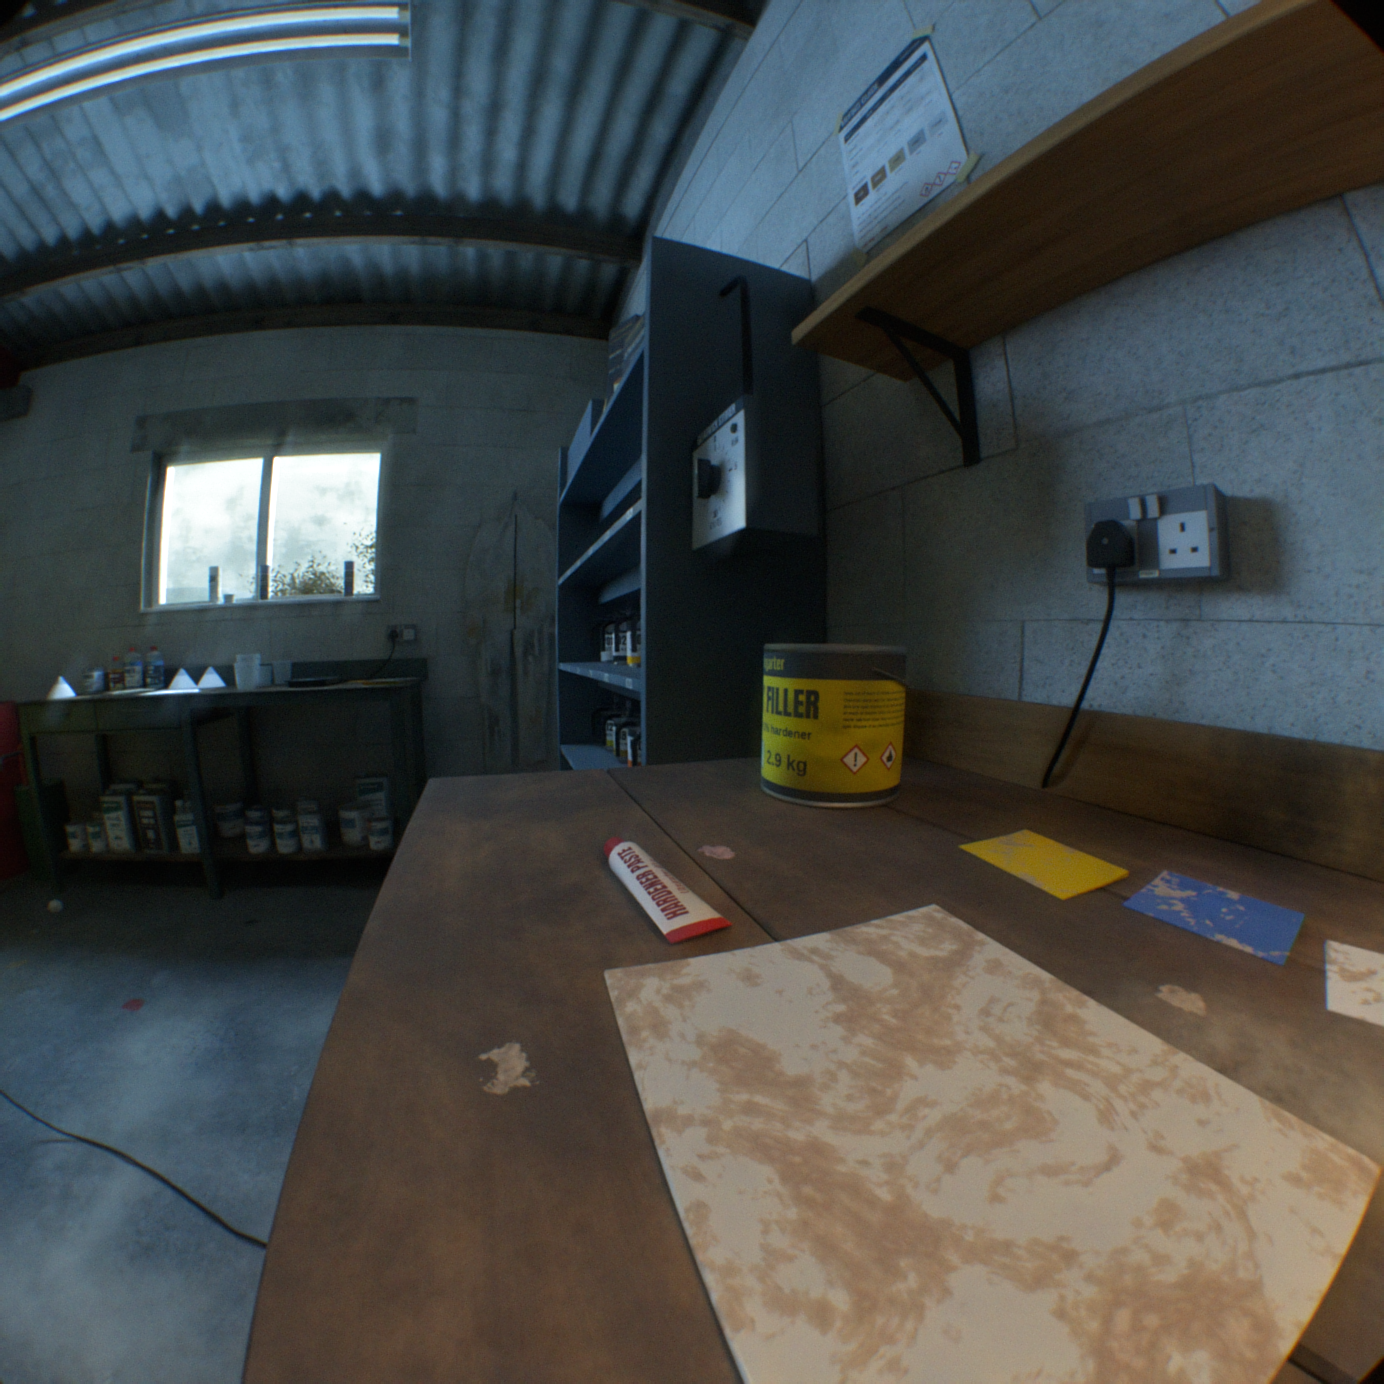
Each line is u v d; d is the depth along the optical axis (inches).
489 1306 3.03
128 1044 32.93
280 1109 32.71
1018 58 13.29
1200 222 9.53
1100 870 12.13
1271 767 11.35
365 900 75.94
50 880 54.11
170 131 31.13
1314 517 9.92
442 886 12.65
